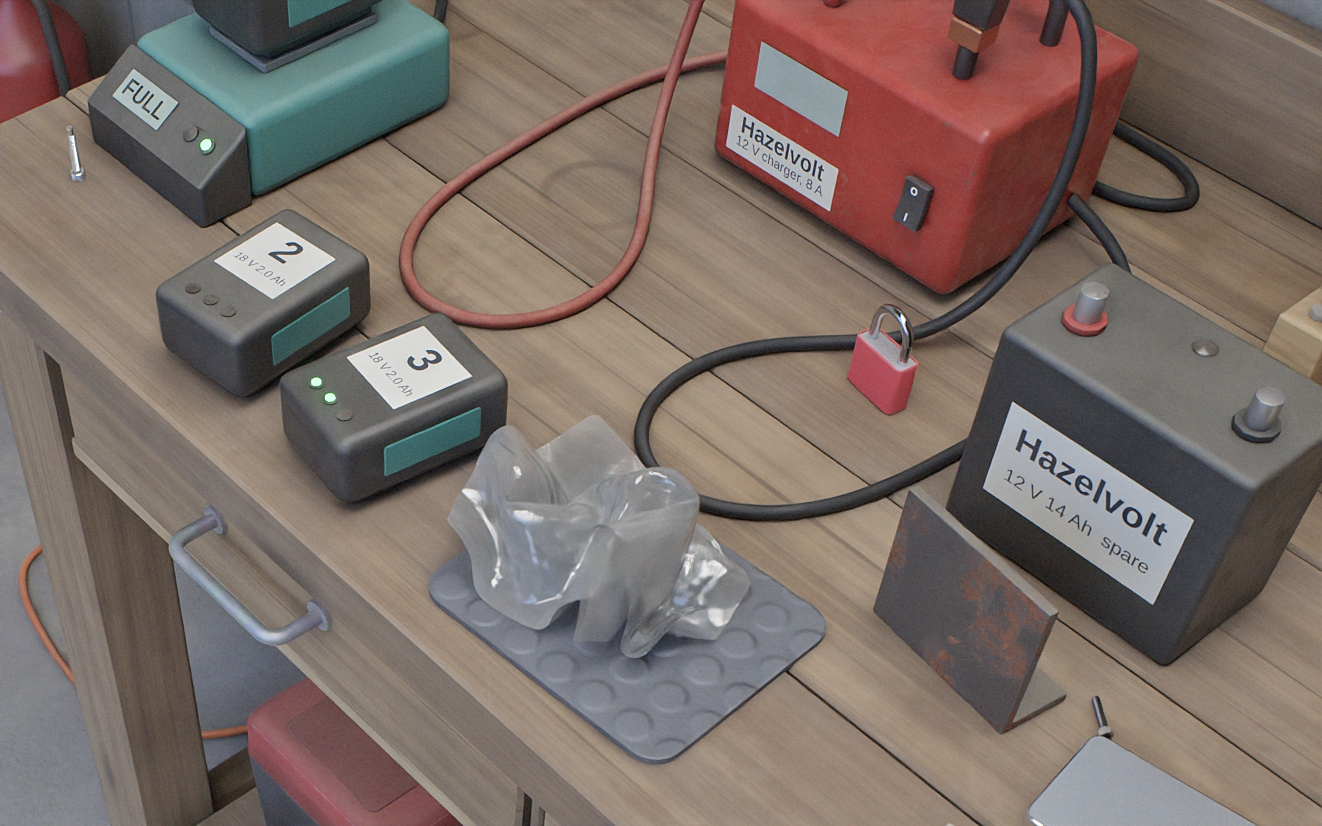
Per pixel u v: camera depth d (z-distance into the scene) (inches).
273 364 41.40
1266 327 43.10
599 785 35.47
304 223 42.38
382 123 47.36
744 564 38.62
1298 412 33.92
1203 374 34.57
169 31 46.78
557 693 36.62
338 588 39.32
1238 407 34.02
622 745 35.87
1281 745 35.81
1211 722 36.23
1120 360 34.83
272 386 42.34
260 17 44.01
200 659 84.09
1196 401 34.14
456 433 39.49
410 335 39.99
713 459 40.71
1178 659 37.13
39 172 47.28
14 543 88.58
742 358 42.68
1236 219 45.50
